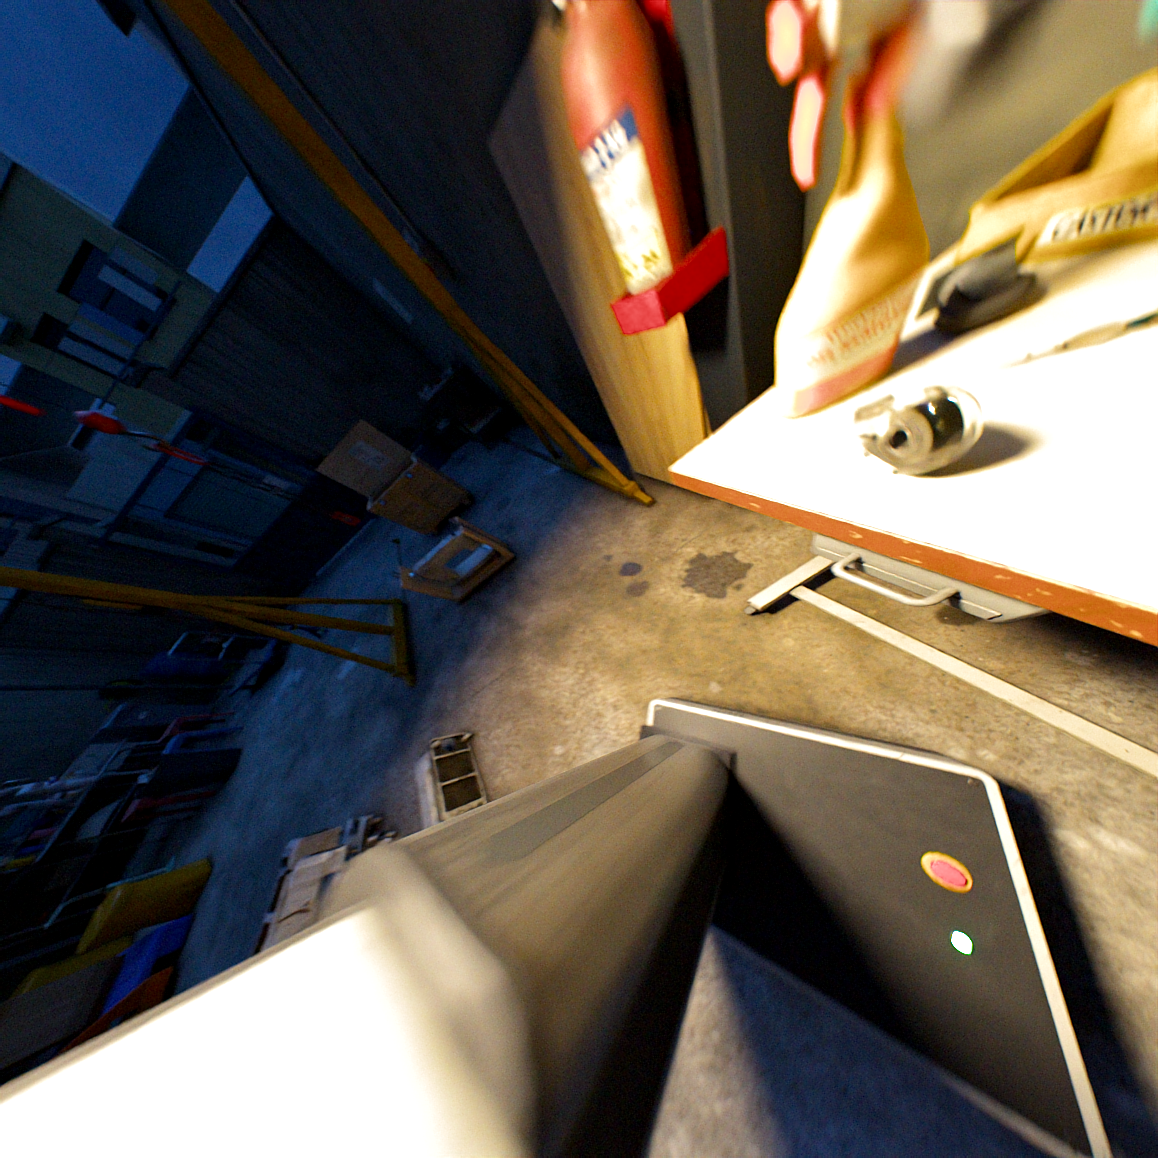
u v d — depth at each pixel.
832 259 0.206
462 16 0.517
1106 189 0.218
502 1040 0.117
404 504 2.513
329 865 1.101
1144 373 0.191
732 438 0.361
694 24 0.299
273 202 2.183
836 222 0.195
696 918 0.319
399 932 0.163
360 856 0.206
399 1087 0.062
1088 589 0.162
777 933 0.462
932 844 0.426
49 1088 0.055
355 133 0.956
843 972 0.415
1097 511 0.174
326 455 3.845
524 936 0.157
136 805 2.384
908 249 0.205
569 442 1.514
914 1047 0.364
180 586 4.288
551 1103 0.119
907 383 0.274
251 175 1.954
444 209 0.991
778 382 0.298
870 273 0.211
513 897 0.177
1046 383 0.217
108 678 4.301
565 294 0.877
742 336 0.557
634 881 0.225
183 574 4.187
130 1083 0.057
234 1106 0.056
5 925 2.604
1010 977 0.354
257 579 4.663
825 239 0.203
